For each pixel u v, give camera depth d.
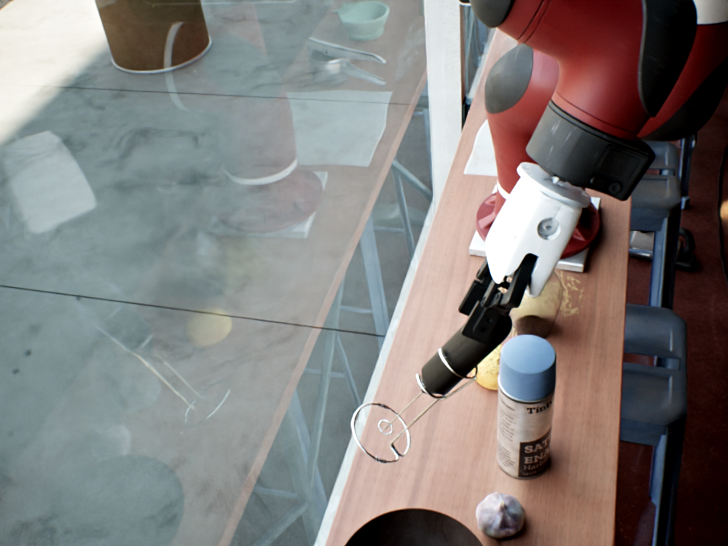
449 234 1.421
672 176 1.989
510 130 1.184
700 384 2.447
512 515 0.955
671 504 1.593
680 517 2.127
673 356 1.560
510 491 1.023
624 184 0.730
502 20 0.674
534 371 0.905
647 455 2.280
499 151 1.258
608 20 0.658
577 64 0.688
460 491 1.031
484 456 1.067
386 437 1.107
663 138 1.071
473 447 1.079
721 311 2.662
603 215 1.416
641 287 2.785
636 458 2.276
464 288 1.313
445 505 1.018
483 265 0.835
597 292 1.274
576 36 0.668
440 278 1.338
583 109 0.695
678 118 1.033
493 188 1.509
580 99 0.695
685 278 2.795
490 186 1.515
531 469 1.019
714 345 2.556
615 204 1.435
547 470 1.040
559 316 1.244
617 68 0.673
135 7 4.179
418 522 0.965
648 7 0.653
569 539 0.966
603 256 1.336
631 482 2.221
